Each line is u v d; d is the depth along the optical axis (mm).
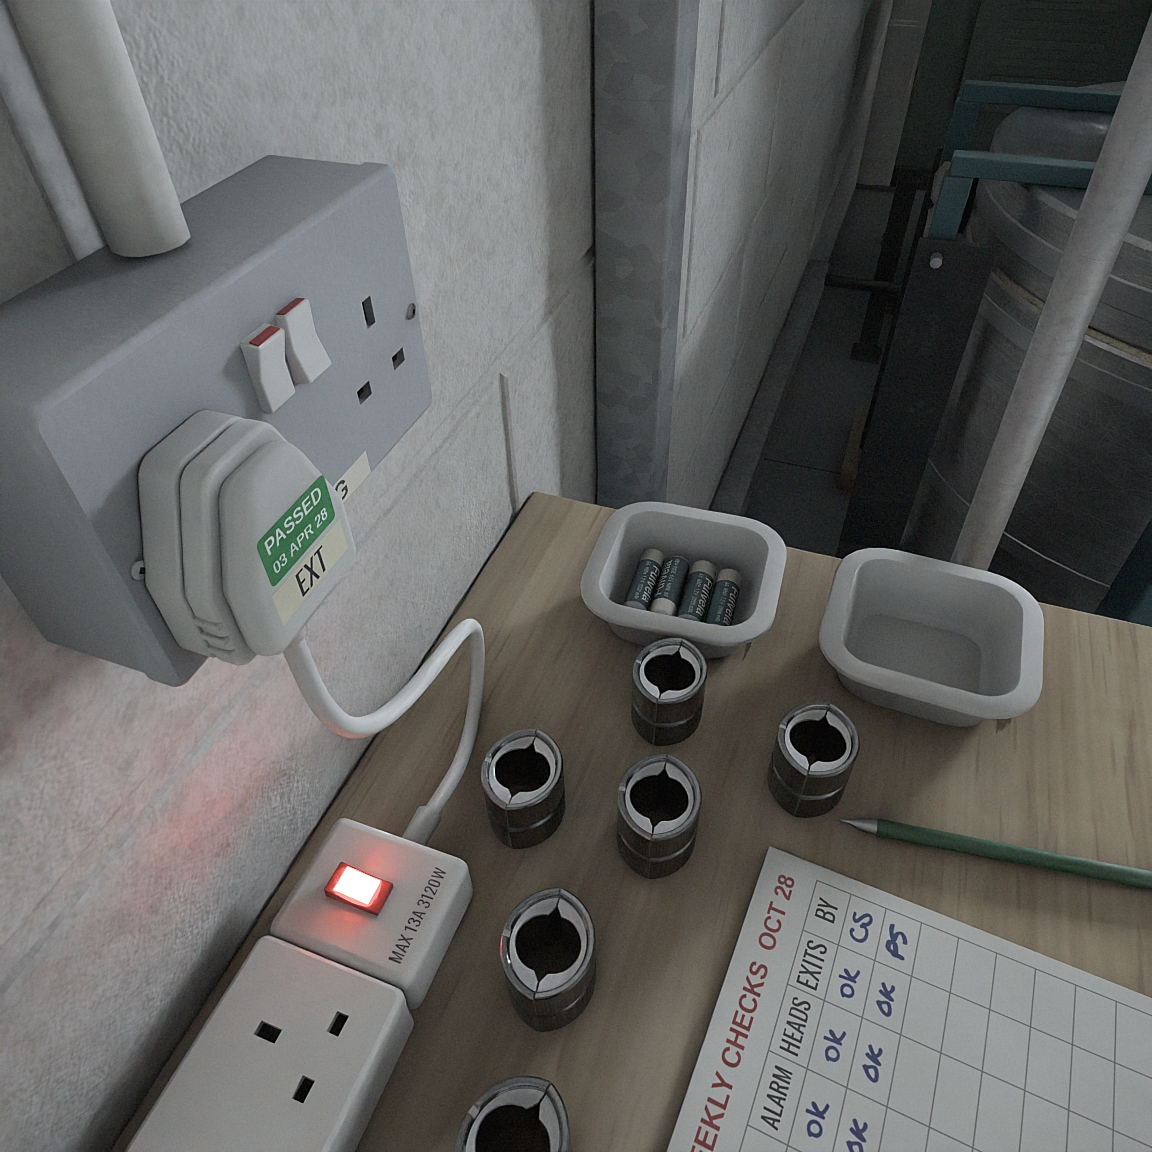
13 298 197
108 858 274
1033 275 954
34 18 172
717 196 914
